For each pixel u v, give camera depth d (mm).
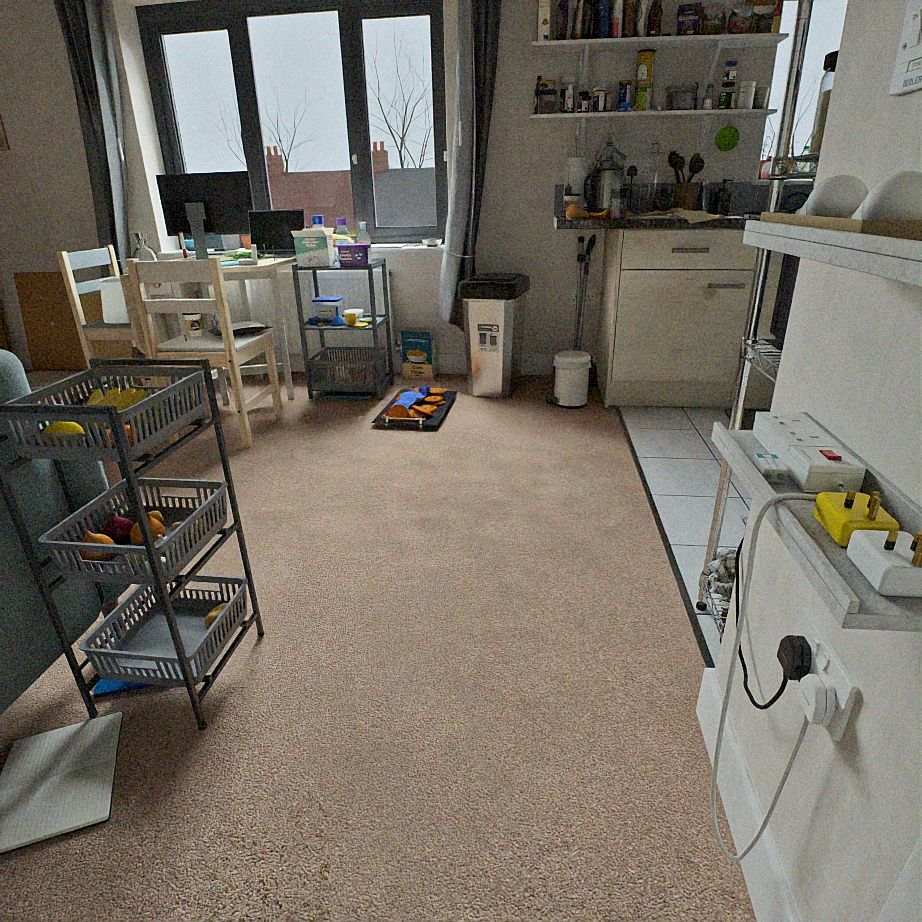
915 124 578
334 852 976
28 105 3291
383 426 2821
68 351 3840
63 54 3158
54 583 1129
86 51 3061
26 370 3960
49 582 1157
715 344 2807
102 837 1001
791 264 1123
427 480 2275
